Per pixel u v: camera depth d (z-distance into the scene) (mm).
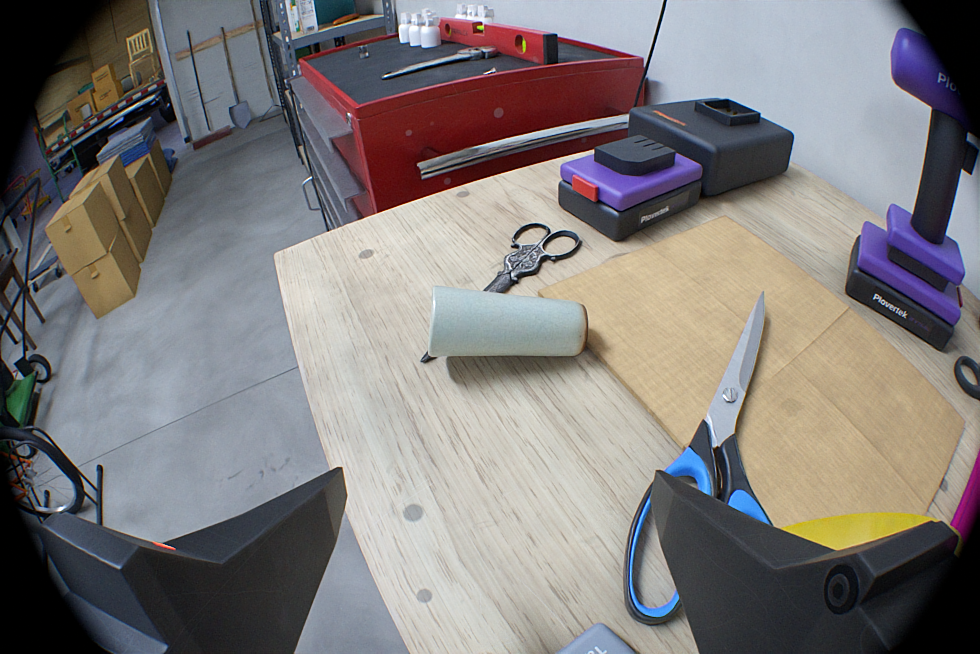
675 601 163
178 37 3055
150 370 1538
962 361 234
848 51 343
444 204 431
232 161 3173
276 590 78
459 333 253
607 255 358
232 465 1228
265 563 76
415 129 541
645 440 239
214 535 71
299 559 89
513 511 216
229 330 1679
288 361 1537
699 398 249
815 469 204
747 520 83
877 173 388
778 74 457
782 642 54
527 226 388
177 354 1597
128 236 2053
